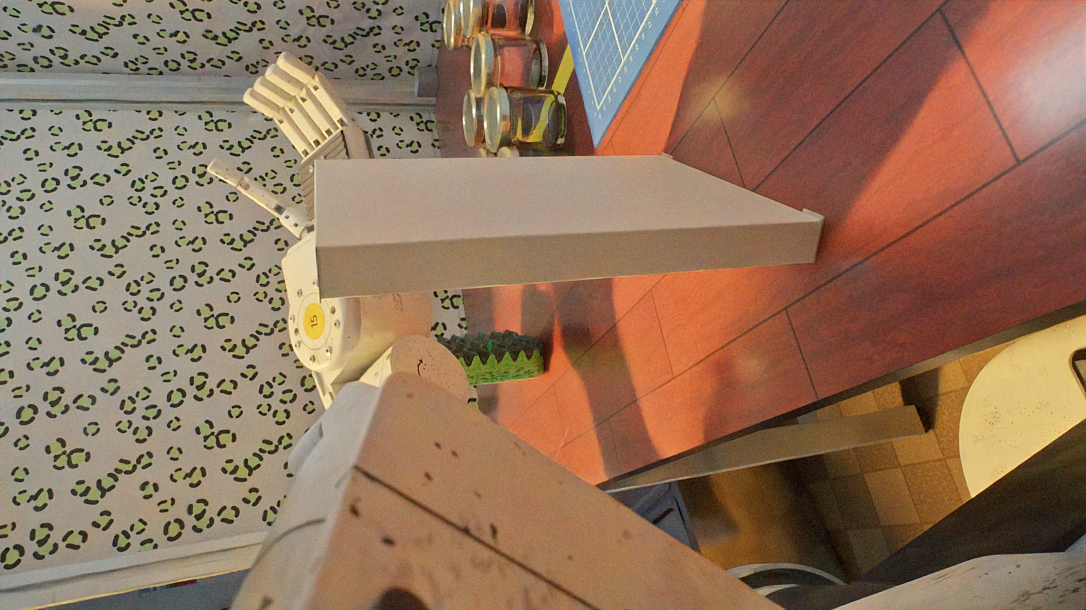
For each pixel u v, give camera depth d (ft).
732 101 1.054
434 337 3.312
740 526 4.287
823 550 4.375
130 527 2.660
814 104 0.879
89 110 3.332
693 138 1.174
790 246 0.876
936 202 0.714
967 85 0.670
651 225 0.813
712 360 1.167
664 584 0.241
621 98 1.422
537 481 0.245
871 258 0.805
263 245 3.279
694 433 1.246
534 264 0.766
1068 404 1.786
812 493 4.630
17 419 2.711
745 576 1.326
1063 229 0.592
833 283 0.870
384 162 1.091
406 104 3.784
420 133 3.787
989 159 0.653
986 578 0.704
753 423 1.064
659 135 1.292
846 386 0.861
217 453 2.849
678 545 0.285
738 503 4.381
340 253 0.690
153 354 2.945
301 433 2.969
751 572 1.231
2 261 2.941
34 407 2.744
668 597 0.234
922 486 3.735
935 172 0.712
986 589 0.685
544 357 2.129
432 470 0.201
